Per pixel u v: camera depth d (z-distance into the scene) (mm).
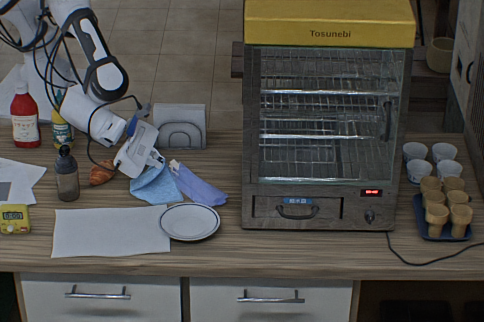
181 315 2543
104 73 2493
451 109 3772
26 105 2761
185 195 2652
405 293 2950
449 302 2915
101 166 2524
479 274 2412
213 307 2513
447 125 3848
